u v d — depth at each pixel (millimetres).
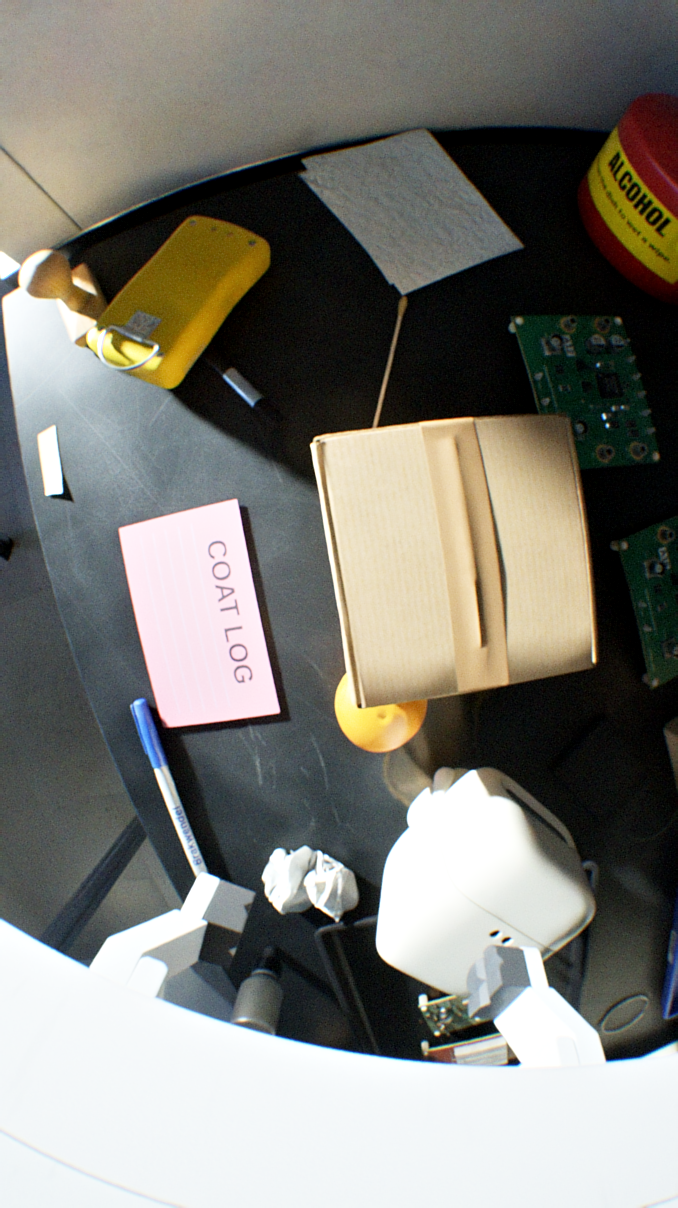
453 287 261
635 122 136
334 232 261
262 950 337
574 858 203
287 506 289
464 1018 318
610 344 238
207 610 299
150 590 300
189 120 192
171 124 191
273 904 329
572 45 132
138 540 296
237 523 290
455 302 263
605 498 273
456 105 209
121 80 141
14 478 1219
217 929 98
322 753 308
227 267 236
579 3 93
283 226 262
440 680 191
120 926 1409
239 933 98
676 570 262
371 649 191
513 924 177
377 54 157
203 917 99
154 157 218
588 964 295
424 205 251
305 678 302
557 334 236
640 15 87
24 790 1356
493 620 186
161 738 315
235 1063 58
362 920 300
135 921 1398
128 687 312
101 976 68
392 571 186
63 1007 57
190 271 235
